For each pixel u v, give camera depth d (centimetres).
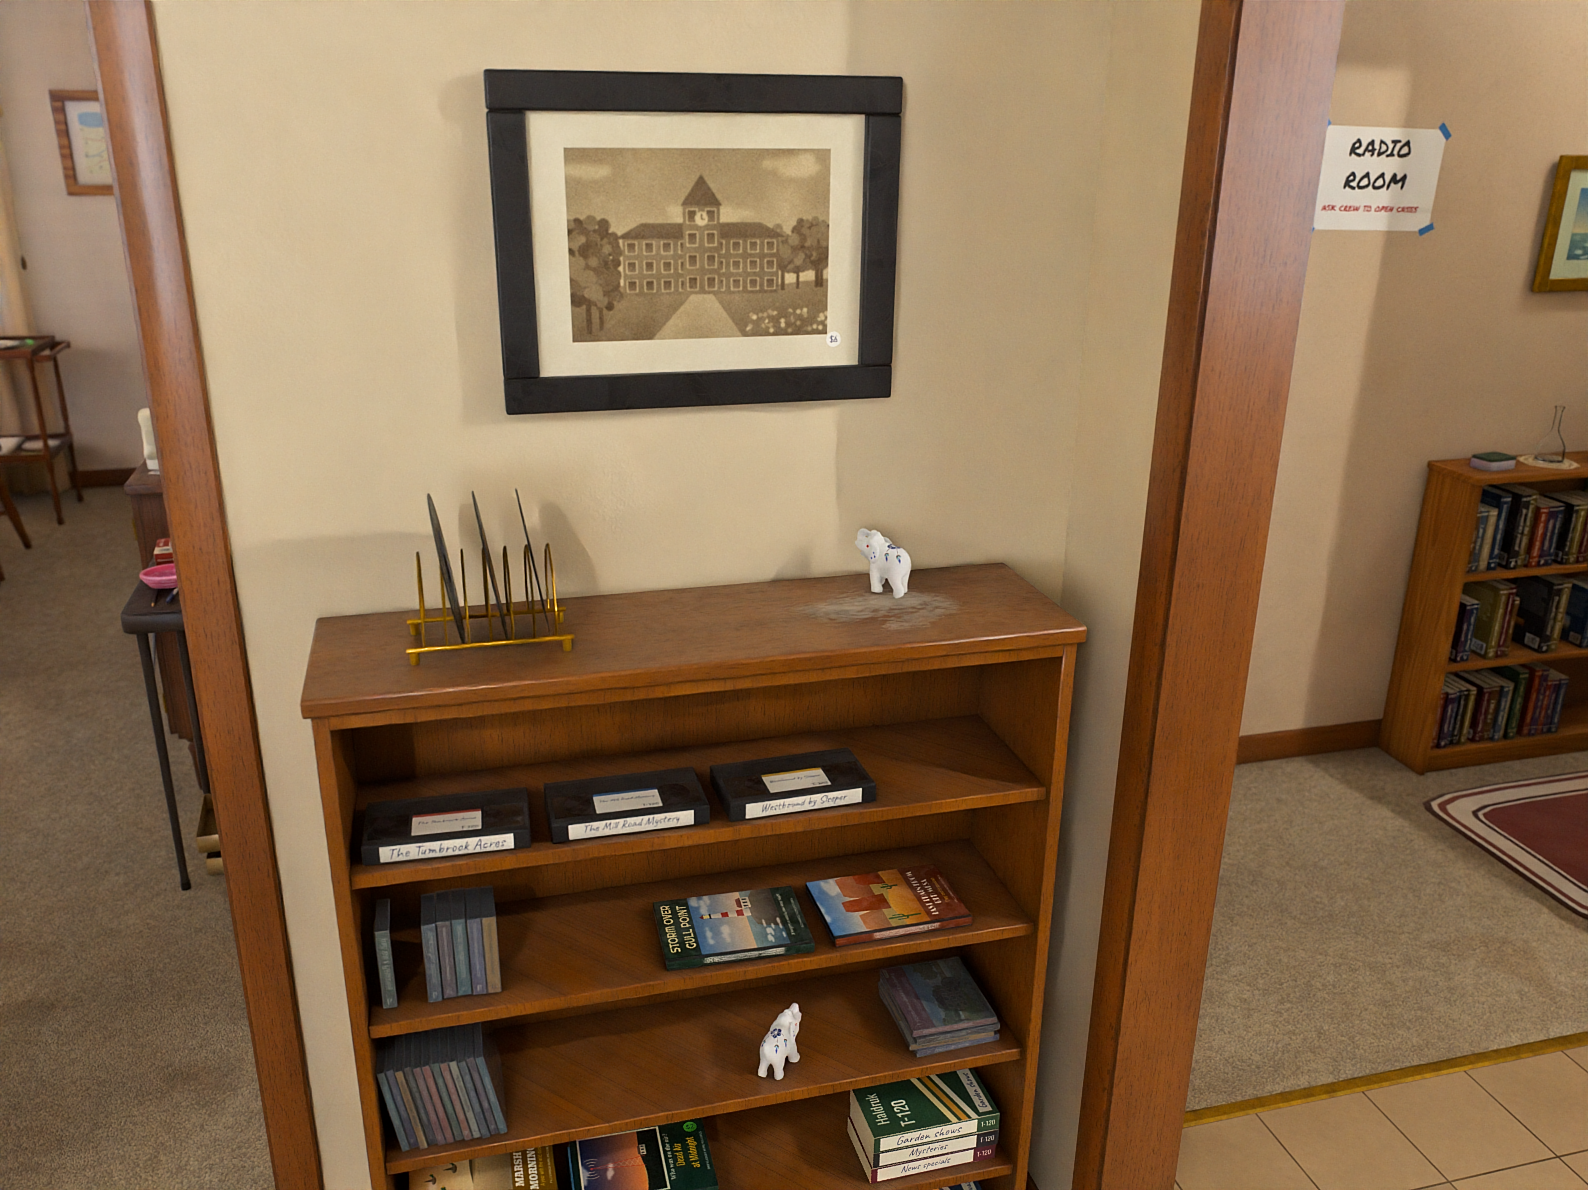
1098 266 167.6
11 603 476.6
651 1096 170.4
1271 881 311.8
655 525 166.2
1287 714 367.9
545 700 142.6
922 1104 186.7
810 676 150.2
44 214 579.8
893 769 169.9
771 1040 172.2
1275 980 275.9
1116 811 172.1
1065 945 193.5
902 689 181.4
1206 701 163.5
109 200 584.5
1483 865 319.4
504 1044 179.6
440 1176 172.8
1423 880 312.8
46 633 449.6
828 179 154.9
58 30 558.0
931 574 174.1
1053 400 174.9
